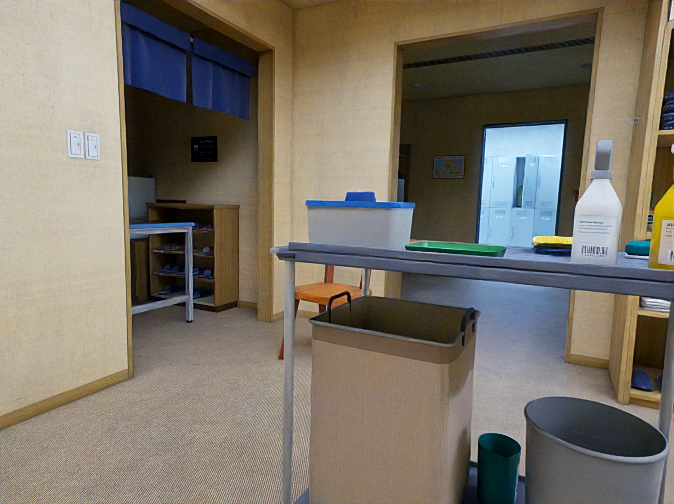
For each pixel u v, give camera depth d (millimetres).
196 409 2023
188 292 3385
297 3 3315
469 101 5922
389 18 3095
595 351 2694
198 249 4132
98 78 2083
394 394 992
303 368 2541
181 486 1489
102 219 2147
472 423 1958
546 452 930
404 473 1002
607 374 2591
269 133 3311
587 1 2557
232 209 3801
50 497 1433
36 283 1906
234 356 2710
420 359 956
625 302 2202
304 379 2385
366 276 1432
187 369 2491
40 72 1863
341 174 3378
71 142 1982
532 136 7523
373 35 3160
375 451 1033
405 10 3039
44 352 1958
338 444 1077
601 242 774
